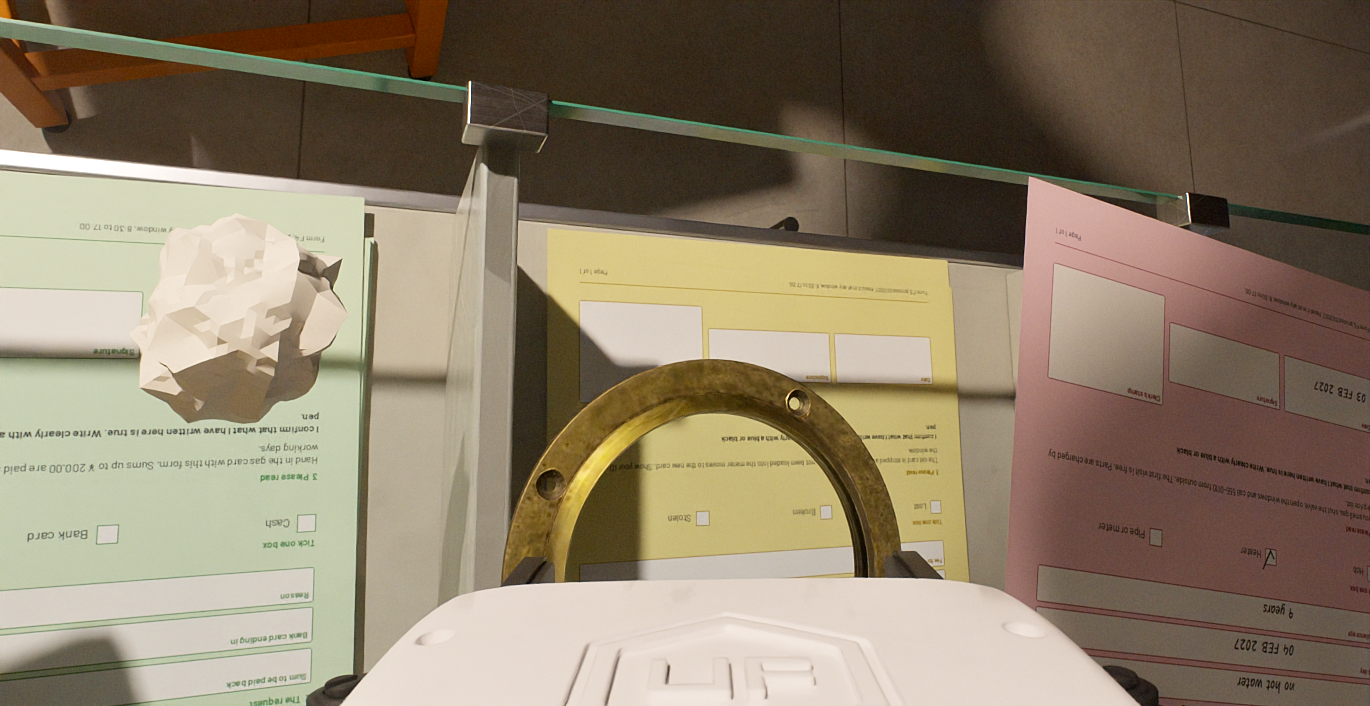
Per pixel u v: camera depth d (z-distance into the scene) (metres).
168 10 1.000
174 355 0.172
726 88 1.264
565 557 0.220
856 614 0.117
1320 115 1.790
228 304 0.174
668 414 0.238
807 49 1.329
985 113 1.445
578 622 0.117
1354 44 1.873
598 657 0.103
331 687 0.140
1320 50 1.823
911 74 1.398
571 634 0.112
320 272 0.190
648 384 0.240
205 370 0.174
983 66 1.459
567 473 0.228
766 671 0.097
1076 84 1.536
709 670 0.101
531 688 0.095
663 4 1.246
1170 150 1.603
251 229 0.185
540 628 0.115
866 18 1.381
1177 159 1.606
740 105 1.269
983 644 0.107
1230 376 0.332
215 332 0.172
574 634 0.112
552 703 0.091
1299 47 1.798
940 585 0.131
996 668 0.099
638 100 1.208
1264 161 1.700
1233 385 0.331
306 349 0.184
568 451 0.229
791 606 0.121
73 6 0.964
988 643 0.107
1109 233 0.319
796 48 1.321
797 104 1.307
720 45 1.271
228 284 0.176
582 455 0.230
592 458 0.230
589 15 1.199
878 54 1.379
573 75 1.177
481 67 1.130
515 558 0.220
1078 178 1.504
